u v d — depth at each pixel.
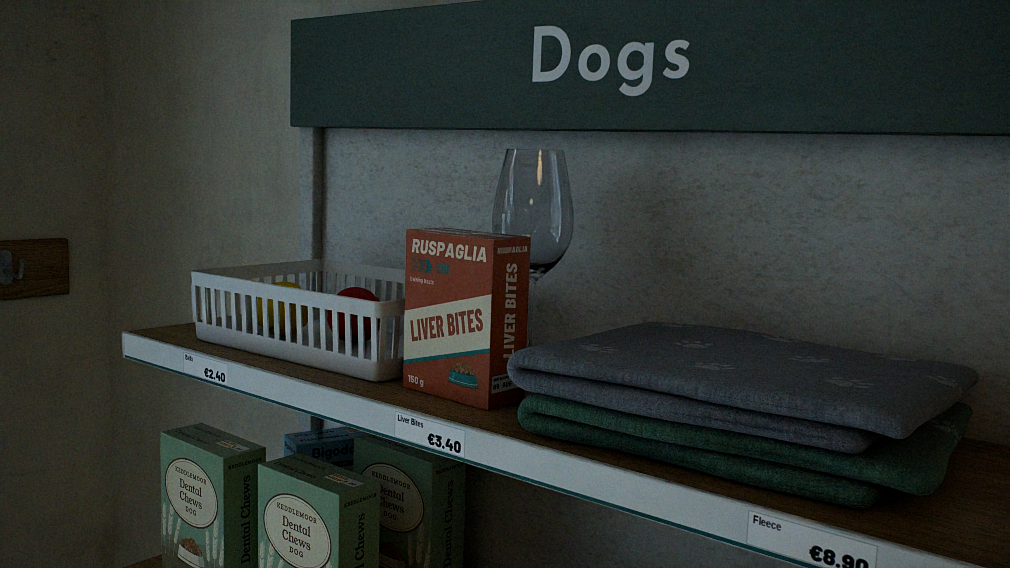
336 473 0.950
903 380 0.655
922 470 0.581
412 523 1.020
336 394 0.849
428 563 1.008
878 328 0.810
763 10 0.817
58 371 1.663
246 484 1.012
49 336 1.643
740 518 0.604
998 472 0.683
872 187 0.804
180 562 1.060
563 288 1.020
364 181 1.206
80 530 1.729
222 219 1.474
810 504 0.605
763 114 0.825
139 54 1.588
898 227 0.793
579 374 0.703
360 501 0.913
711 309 0.909
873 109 0.765
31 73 1.570
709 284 0.908
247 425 1.477
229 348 1.014
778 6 0.808
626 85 0.910
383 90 1.123
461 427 0.754
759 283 0.876
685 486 0.630
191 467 1.028
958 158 0.759
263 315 0.970
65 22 1.605
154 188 1.592
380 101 1.128
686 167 0.914
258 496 0.974
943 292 0.774
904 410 0.579
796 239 0.850
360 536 0.918
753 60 0.826
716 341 0.801
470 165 1.090
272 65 1.364
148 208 1.610
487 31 1.014
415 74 1.087
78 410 1.700
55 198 1.625
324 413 0.862
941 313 0.777
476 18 1.023
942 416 0.706
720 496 0.614
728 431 0.644
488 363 0.794
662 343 0.789
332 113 1.184
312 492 0.916
